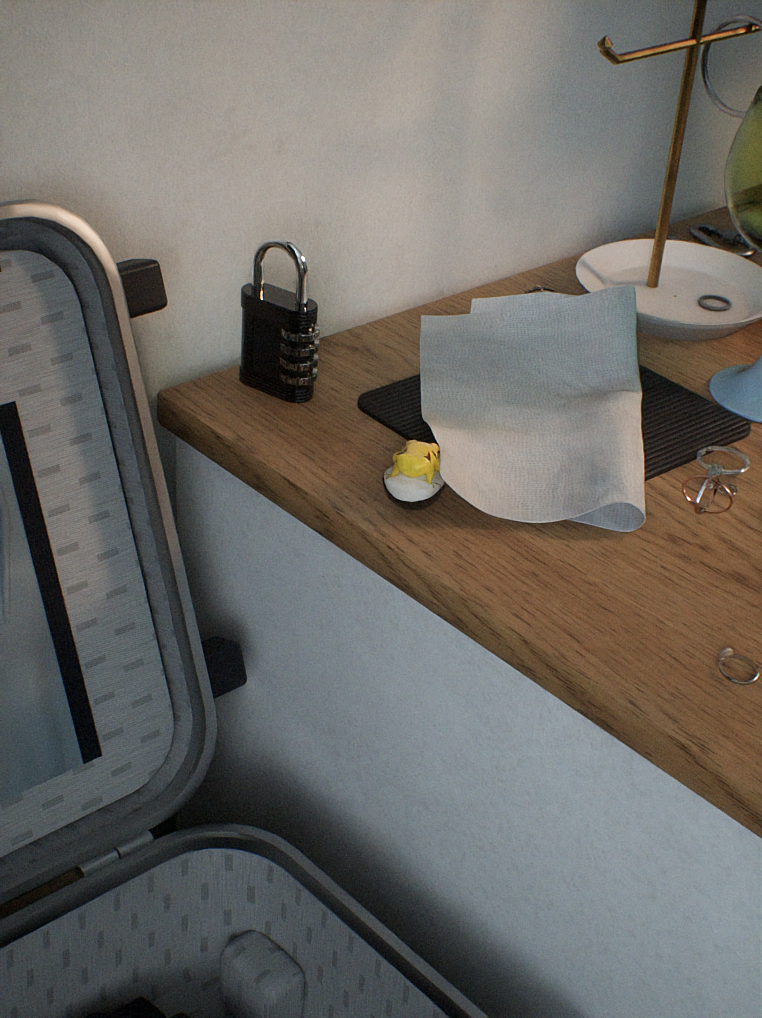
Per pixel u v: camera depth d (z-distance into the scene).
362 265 1.073
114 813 0.917
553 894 0.854
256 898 0.936
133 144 0.907
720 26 1.071
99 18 0.856
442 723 0.879
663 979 0.809
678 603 0.815
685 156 1.255
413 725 0.900
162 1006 0.954
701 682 0.763
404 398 0.969
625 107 1.180
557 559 0.841
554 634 0.787
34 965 0.873
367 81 1.002
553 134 1.140
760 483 0.919
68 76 0.860
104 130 0.890
